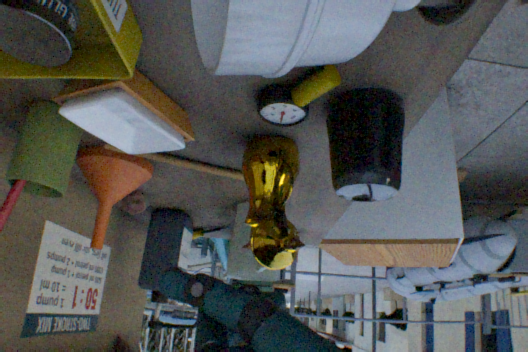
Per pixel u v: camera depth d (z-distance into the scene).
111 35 0.244
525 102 1.747
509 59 1.454
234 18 0.121
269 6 0.120
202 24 0.200
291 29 0.130
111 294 0.912
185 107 0.418
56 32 0.242
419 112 0.390
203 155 0.551
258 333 0.152
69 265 0.703
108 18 0.235
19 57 0.270
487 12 0.247
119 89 0.326
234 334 0.209
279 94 0.354
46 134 0.408
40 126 0.408
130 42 0.276
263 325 0.153
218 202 0.805
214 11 0.204
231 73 0.158
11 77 0.296
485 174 2.680
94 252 0.811
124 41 0.265
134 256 1.059
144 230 1.127
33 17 0.227
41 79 0.377
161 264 0.836
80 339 0.746
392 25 0.274
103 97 0.321
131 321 1.058
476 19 0.255
